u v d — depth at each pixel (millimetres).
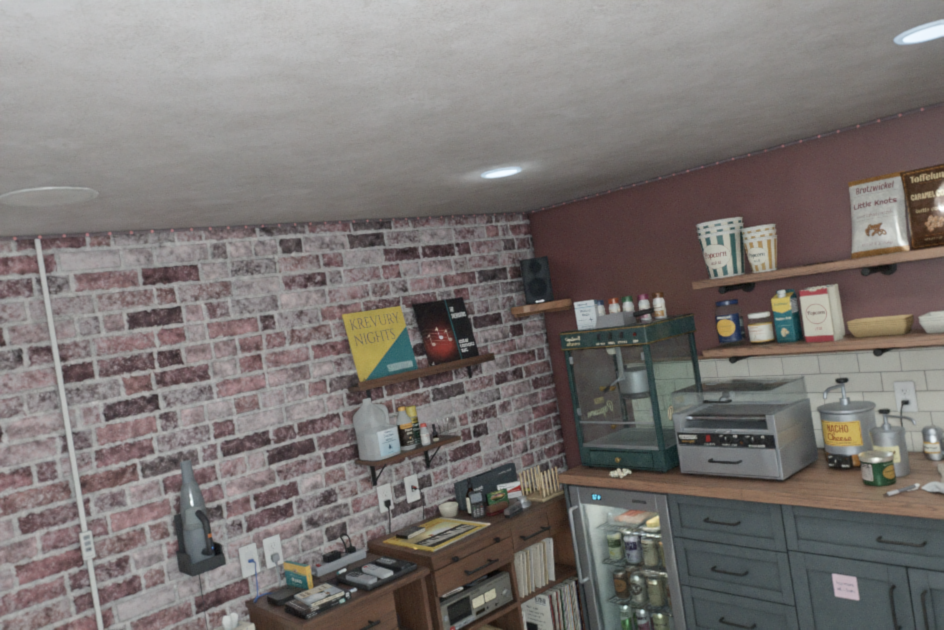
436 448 3550
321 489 3132
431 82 1488
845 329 2988
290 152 1891
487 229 3907
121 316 2663
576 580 3489
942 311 2678
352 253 3336
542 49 1390
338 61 1286
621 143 2484
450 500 3576
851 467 2731
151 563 2654
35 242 2494
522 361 3989
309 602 2604
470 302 3783
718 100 2058
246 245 3004
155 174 1902
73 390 2539
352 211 3083
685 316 3253
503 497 3477
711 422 3065
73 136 1477
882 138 2808
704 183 3349
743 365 3309
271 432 3007
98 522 2553
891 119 2778
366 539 3255
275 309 3065
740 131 2609
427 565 2942
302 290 3160
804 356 3108
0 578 2352
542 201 3755
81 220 2364
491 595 3145
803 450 2833
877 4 1432
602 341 3211
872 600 2456
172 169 1877
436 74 1441
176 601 2703
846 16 1477
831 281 3004
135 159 1725
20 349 2447
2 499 2374
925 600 2332
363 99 1531
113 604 2565
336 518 3161
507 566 3237
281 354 3063
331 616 2585
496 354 3868
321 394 3169
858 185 2874
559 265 4011
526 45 1354
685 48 1524
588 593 3345
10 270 2448
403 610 2995
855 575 2479
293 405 3079
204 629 2754
